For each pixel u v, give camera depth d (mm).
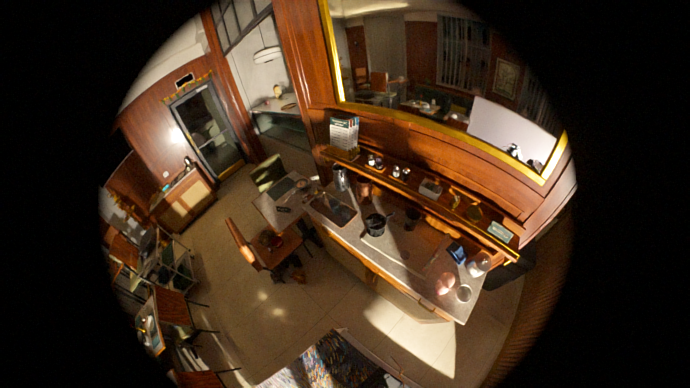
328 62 714
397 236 967
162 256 1583
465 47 269
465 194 647
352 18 417
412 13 279
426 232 949
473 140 478
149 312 807
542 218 364
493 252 695
